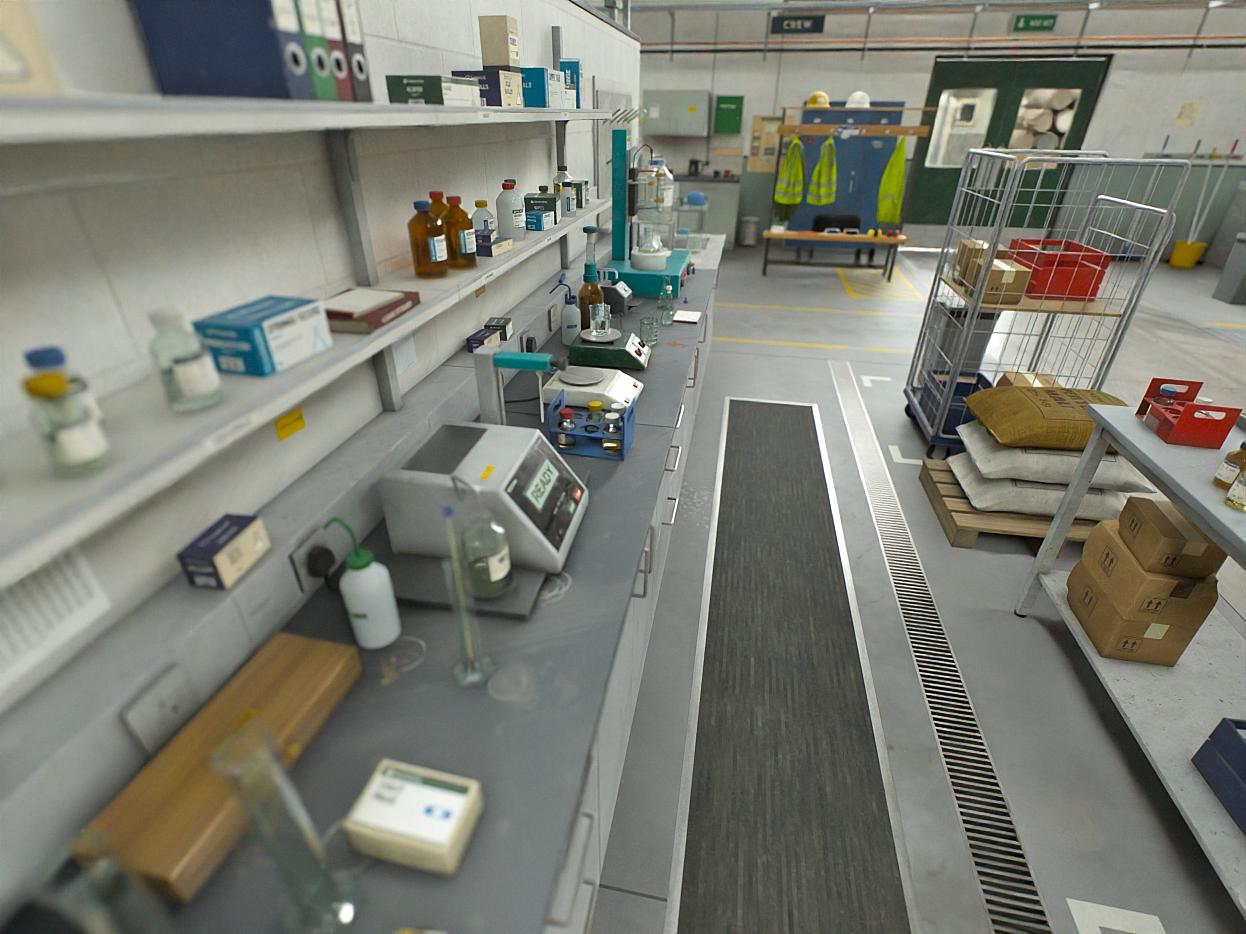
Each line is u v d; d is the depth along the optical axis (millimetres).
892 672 2091
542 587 1125
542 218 1938
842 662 2122
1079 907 1474
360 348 975
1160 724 1667
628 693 1613
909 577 2524
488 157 1957
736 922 1440
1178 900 1488
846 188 7940
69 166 759
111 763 752
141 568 894
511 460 1161
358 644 1002
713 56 7889
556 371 2062
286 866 708
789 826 1634
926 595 2427
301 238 1169
